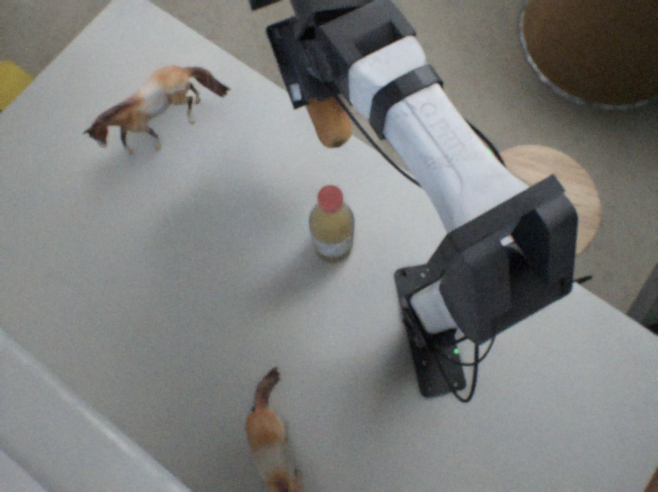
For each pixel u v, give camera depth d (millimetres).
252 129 907
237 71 938
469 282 380
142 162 894
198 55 948
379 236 854
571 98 1726
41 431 557
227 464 766
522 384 790
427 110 412
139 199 876
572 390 787
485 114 1728
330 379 796
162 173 888
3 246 858
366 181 879
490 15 1828
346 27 446
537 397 785
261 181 882
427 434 774
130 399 792
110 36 961
